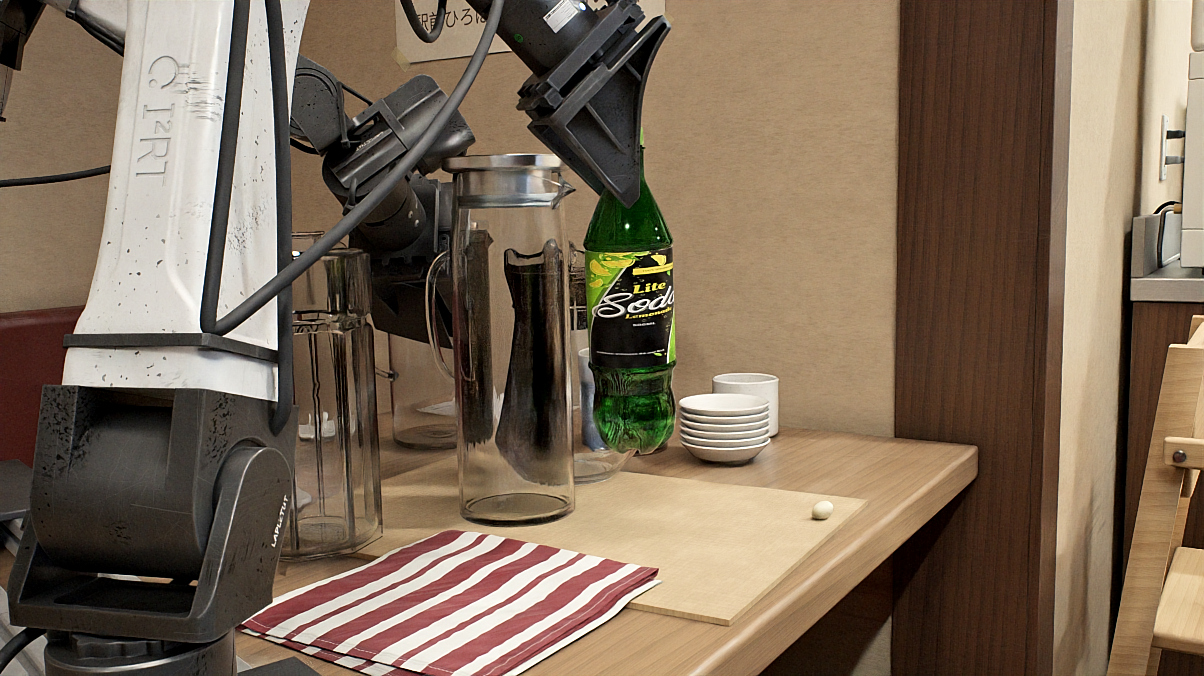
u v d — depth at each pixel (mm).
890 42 1135
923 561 1169
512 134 1407
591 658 609
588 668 596
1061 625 1311
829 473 1014
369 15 1514
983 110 1082
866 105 1157
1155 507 1101
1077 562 1395
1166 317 1608
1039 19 1045
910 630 1186
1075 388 1313
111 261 390
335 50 1556
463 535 805
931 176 1117
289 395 405
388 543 815
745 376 1217
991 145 1082
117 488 369
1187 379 1081
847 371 1202
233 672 390
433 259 956
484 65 1419
